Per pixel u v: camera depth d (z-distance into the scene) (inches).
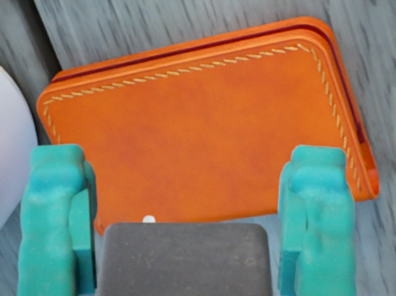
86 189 10.12
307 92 11.38
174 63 11.66
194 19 11.88
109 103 12.23
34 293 8.80
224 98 11.73
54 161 10.08
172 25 12.01
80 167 10.10
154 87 11.92
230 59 11.42
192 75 11.68
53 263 9.18
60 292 8.82
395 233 12.89
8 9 12.53
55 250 9.28
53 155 10.18
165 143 12.35
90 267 9.47
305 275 9.11
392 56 11.44
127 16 12.11
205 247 7.06
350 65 11.67
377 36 11.35
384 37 11.33
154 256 6.97
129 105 12.17
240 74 11.49
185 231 7.21
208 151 12.24
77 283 9.45
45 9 12.37
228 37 11.70
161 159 12.51
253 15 11.64
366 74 11.68
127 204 13.10
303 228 9.61
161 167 12.58
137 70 11.87
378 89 11.75
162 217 13.07
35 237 9.52
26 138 12.95
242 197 12.52
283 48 11.15
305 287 8.95
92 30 12.36
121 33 12.27
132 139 12.45
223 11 11.72
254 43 11.26
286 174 10.35
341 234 9.64
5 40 12.79
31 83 13.07
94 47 12.50
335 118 11.49
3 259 15.19
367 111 11.96
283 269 9.49
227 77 11.56
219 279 6.77
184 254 6.99
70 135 12.69
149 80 11.89
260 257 6.98
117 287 6.68
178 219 13.02
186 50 11.92
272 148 11.96
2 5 12.50
